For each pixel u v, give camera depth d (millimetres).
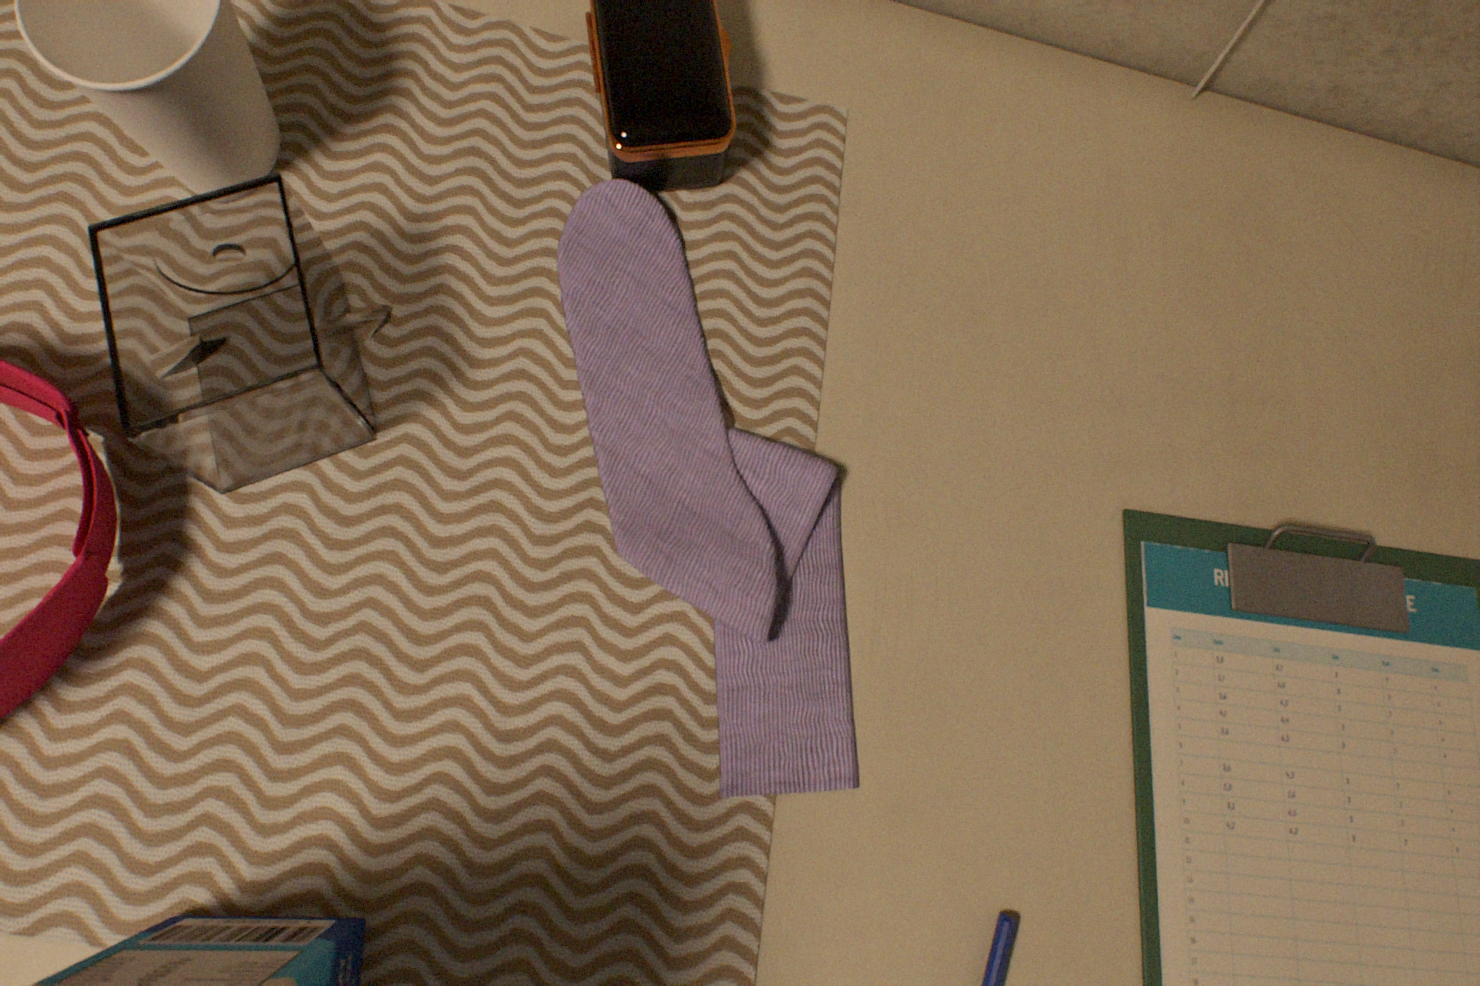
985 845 392
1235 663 425
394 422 397
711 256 439
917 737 399
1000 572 423
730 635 393
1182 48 490
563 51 454
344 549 381
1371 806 419
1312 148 513
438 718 370
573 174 439
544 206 432
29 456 371
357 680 369
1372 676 435
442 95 438
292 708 362
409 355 405
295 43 433
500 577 388
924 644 410
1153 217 485
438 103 437
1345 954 400
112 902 338
